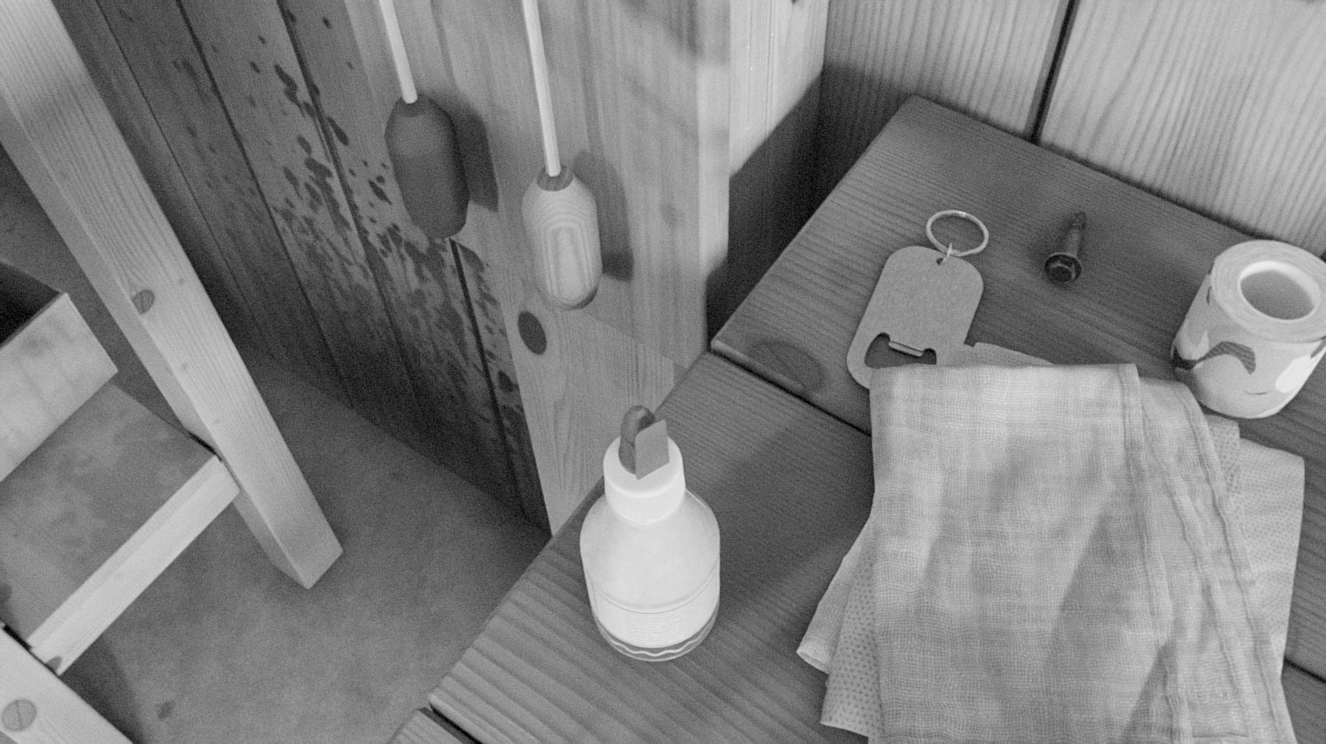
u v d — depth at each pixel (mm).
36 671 1085
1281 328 463
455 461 1459
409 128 546
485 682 446
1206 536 455
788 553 472
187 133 1235
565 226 523
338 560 1433
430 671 1352
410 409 1417
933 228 563
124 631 1391
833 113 670
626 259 578
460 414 1340
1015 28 561
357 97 978
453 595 1403
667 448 367
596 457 823
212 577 1426
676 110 478
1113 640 428
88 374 1195
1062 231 559
